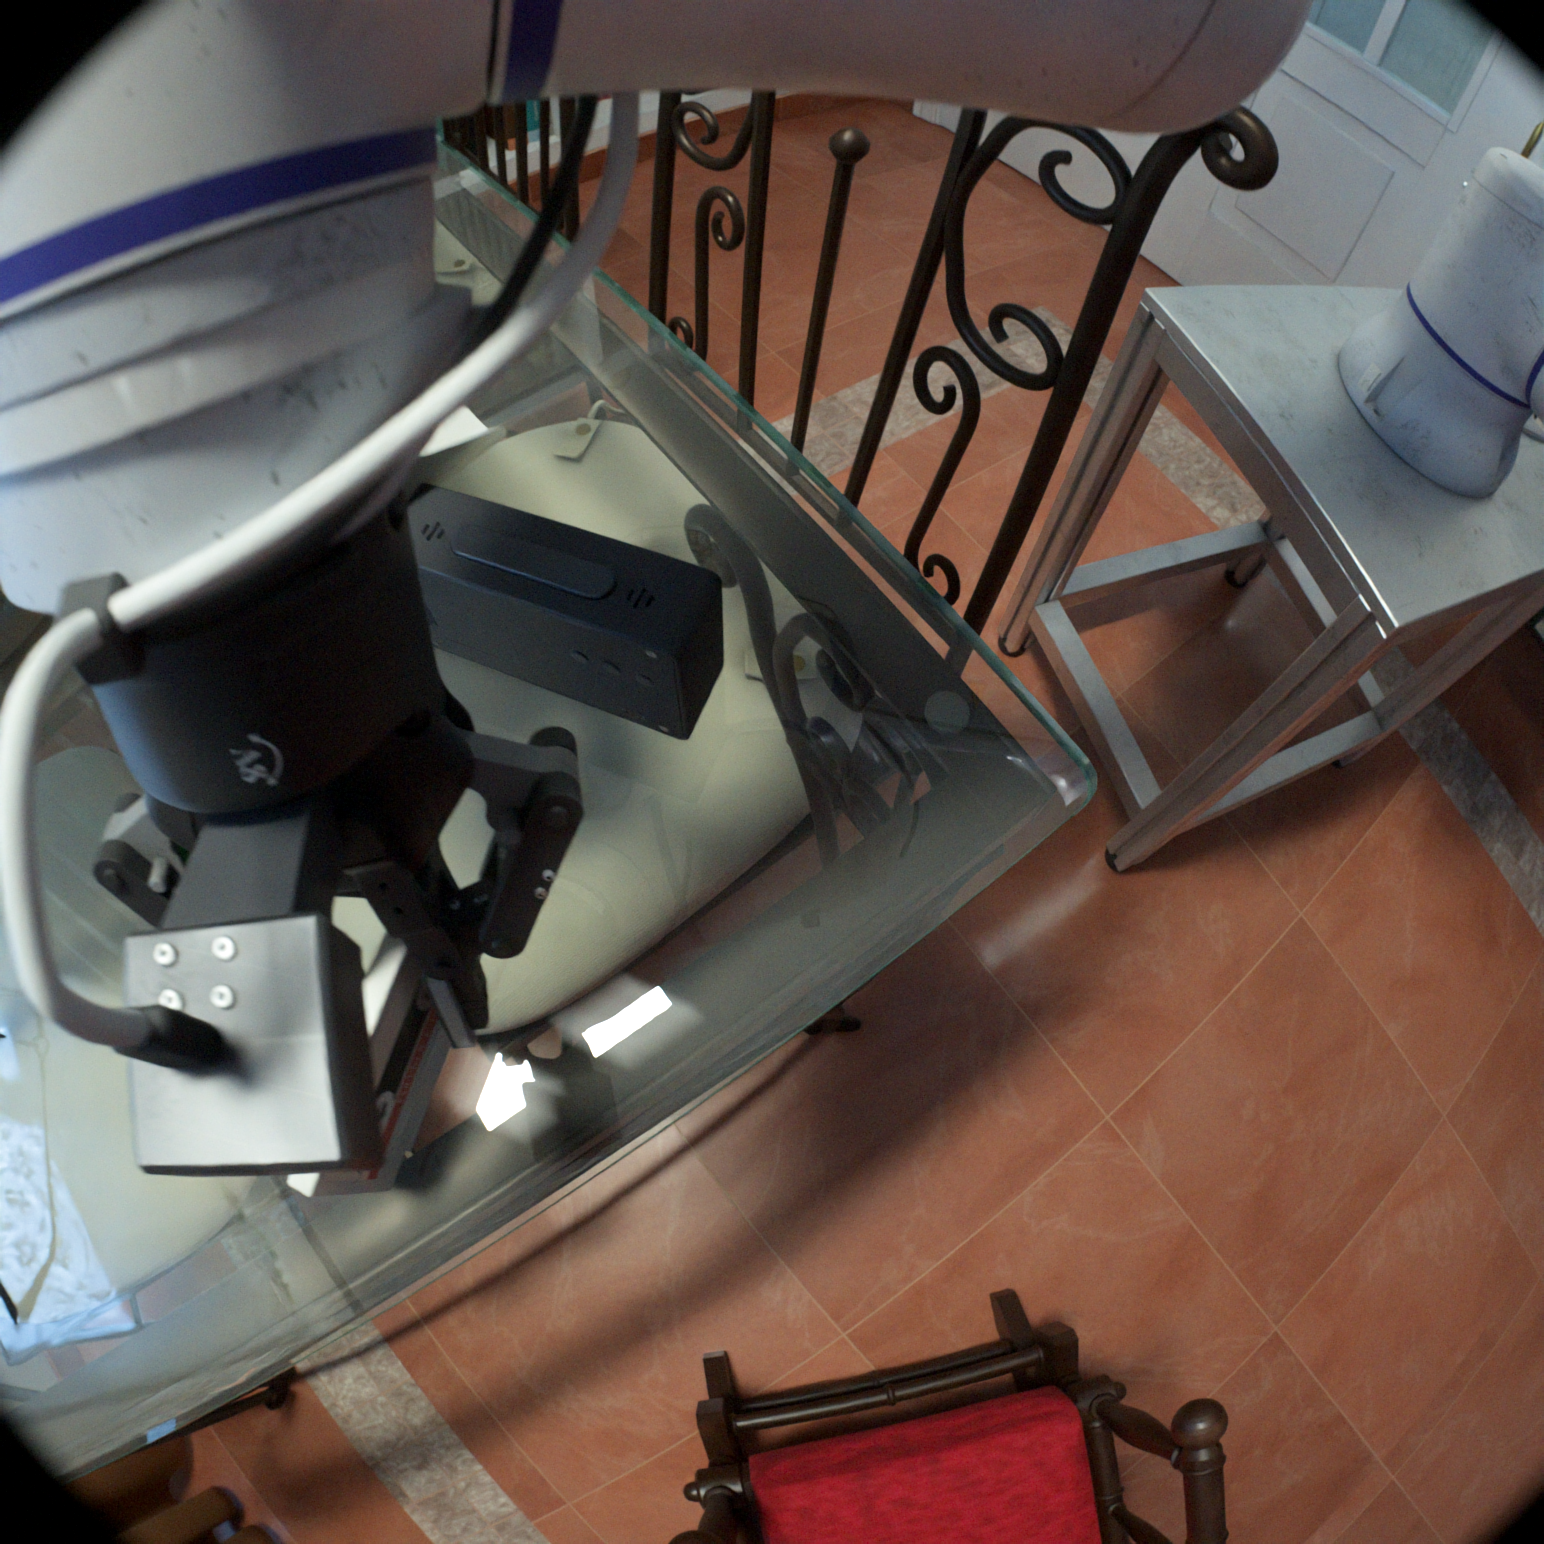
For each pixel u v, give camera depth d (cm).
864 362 142.9
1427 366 55.9
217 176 7.4
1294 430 61.6
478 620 29.9
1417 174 100.1
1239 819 115.7
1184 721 120.8
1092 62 11.2
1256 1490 80.4
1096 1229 94.9
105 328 7.7
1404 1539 74.3
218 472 10.1
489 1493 77.6
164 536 10.1
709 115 47.7
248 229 8.5
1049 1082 101.5
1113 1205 96.1
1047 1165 97.7
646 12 9.0
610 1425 83.0
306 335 10.0
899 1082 100.8
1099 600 127.3
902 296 150.9
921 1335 89.5
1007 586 126.9
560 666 30.9
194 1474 71.4
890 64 11.3
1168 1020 104.9
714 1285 90.6
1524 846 117.6
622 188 13.0
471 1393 82.8
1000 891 110.0
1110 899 110.4
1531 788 122.0
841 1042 102.1
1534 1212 94.4
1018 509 48.9
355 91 8.3
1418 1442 81.2
